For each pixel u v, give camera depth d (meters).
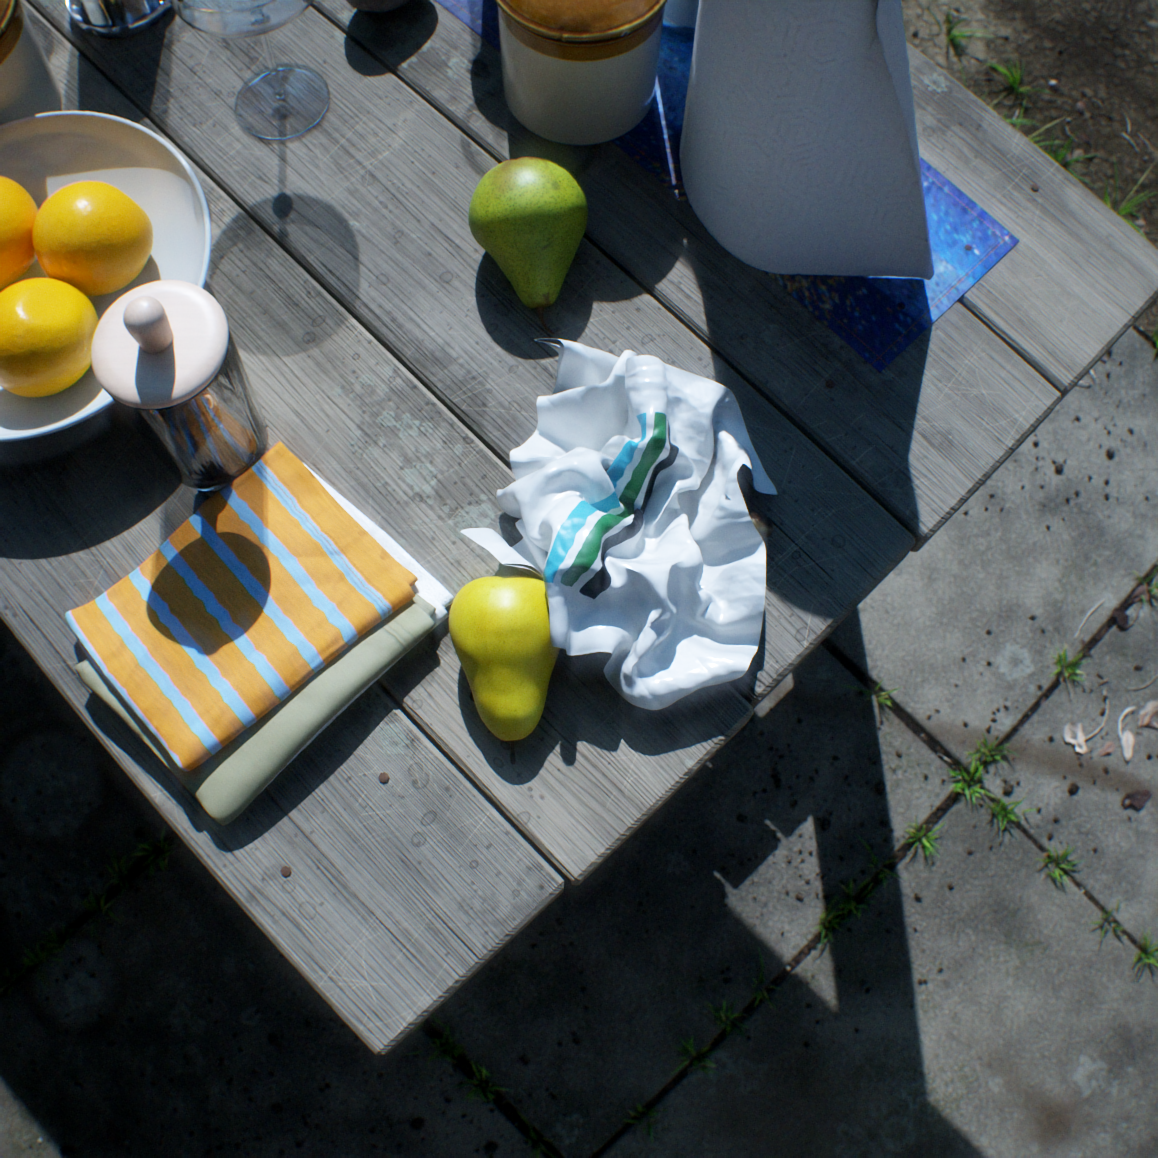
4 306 0.790
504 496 0.819
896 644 1.633
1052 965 1.516
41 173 0.889
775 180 0.819
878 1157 1.447
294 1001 1.493
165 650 0.786
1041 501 1.695
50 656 0.815
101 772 1.569
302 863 0.780
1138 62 1.929
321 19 0.968
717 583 0.817
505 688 0.769
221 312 0.731
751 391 0.877
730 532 0.809
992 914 1.535
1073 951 1.521
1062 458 1.715
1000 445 0.868
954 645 1.634
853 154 0.794
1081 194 0.932
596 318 0.891
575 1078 1.473
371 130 0.936
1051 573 1.666
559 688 0.815
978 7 1.953
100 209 0.815
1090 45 1.939
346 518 0.833
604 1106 1.464
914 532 0.854
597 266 0.903
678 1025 1.494
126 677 0.778
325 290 0.911
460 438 0.863
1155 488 1.705
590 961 1.515
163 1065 1.465
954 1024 1.495
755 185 0.832
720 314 0.893
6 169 0.883
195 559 0.812
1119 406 1.741
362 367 0.878
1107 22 1.953
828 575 0.839
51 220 0.811
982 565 1.667
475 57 0.957
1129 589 1.661
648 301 0.896
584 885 1.541
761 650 0.824
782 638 0.827
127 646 0.788
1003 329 0.895
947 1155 1.447
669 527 0.821
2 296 0.799
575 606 0.780
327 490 0.847
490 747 0.803
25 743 1.577
